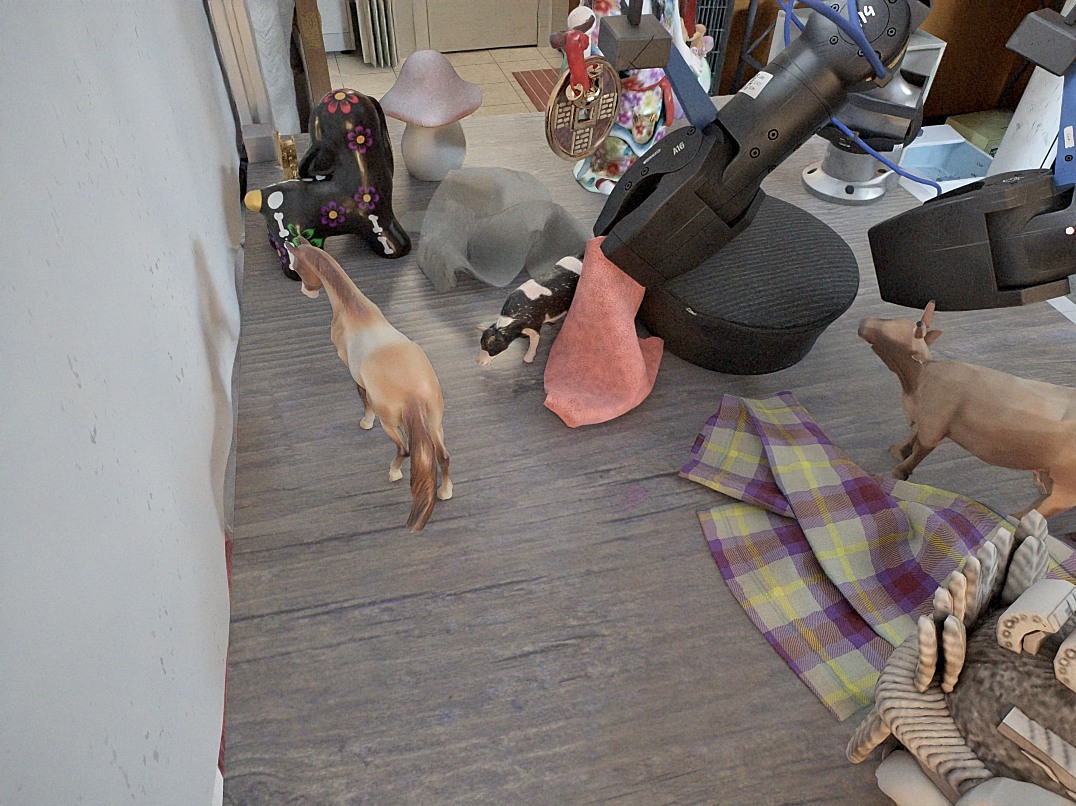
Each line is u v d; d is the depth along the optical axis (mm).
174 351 518
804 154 1048
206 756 428
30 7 363
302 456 622
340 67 3278
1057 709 326
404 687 480
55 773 266
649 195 626
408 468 615
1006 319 777
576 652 500
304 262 579
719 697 479
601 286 645
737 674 491
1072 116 497
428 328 749
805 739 461
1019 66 2757
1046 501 540
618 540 566
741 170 584
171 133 593
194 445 526
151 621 371
